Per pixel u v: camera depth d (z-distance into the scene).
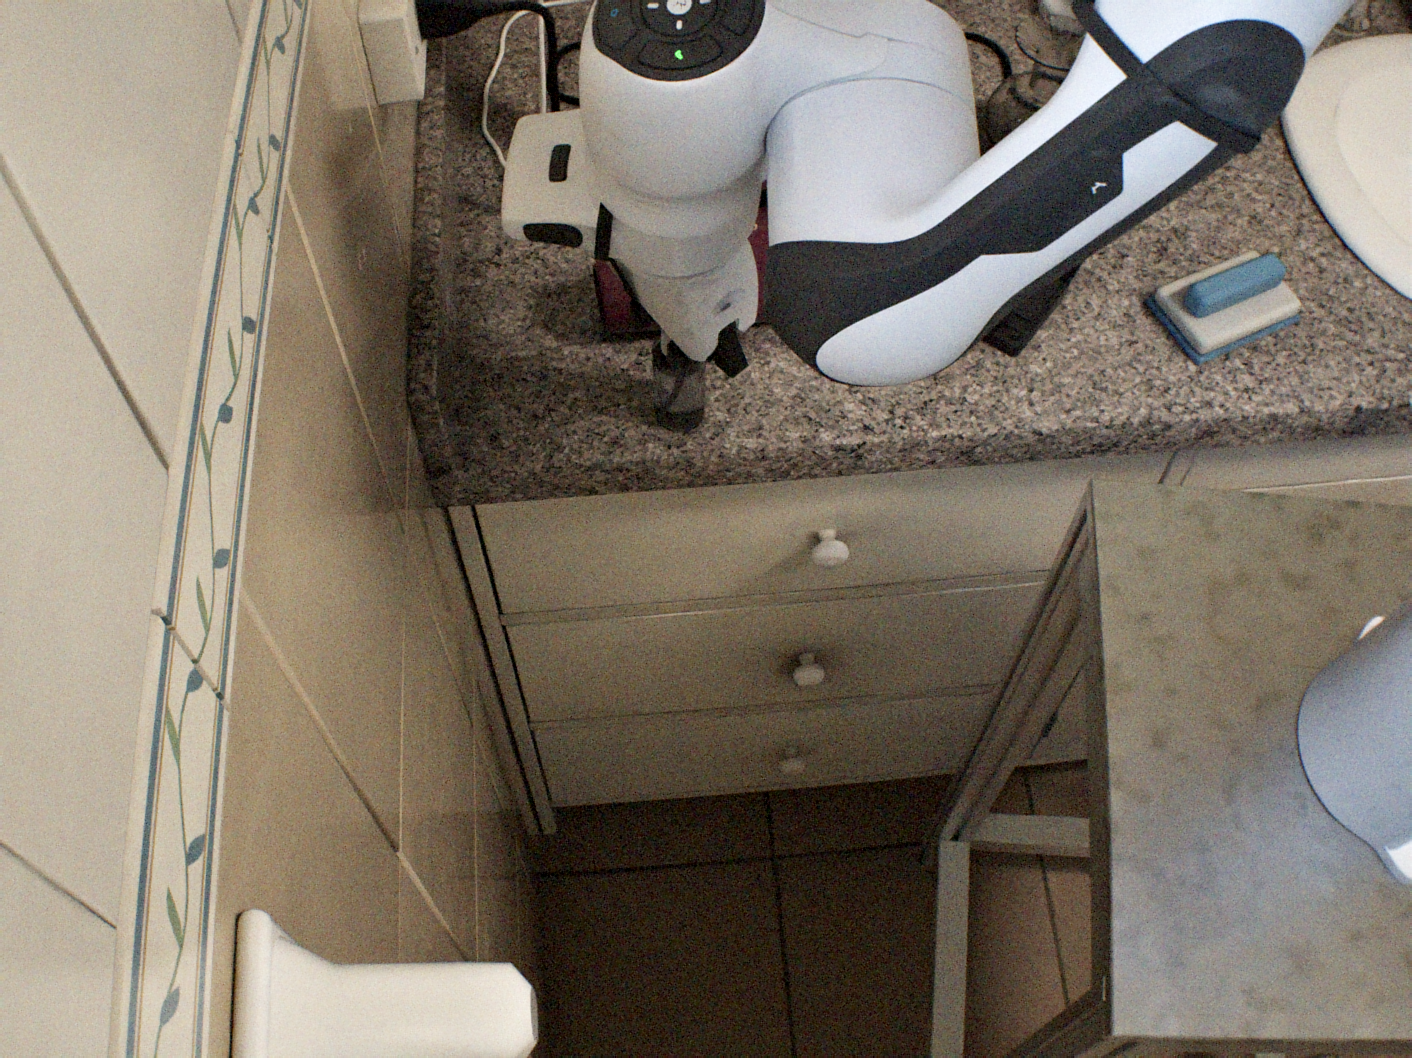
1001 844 1.472
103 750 0.329
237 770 0.443
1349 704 0.752
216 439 0.447
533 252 1.040
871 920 1.565
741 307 0.742
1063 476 1.013
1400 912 0.734
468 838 0.994
